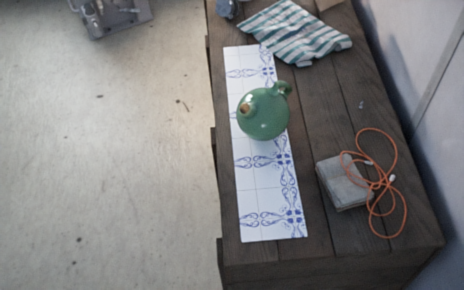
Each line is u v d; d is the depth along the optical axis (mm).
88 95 2450
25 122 2348
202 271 1816
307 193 1272
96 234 1937
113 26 2796
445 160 1250
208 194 2035
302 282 1336
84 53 2664
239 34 1714
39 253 1893
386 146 1363
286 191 1276
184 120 2314
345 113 1450
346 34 1687
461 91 1130
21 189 2093
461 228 1193
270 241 1187
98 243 1910
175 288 1779
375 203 1235
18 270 1850
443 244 1164
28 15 2918
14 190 2092
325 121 1433
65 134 2287
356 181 1241
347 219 1218
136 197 2041
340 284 1385
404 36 1453
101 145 2234
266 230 1205
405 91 1485
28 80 2541
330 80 1544
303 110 1465
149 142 2234
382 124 1416
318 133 1404
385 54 1636
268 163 1338
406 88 1475
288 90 1333
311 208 1243
